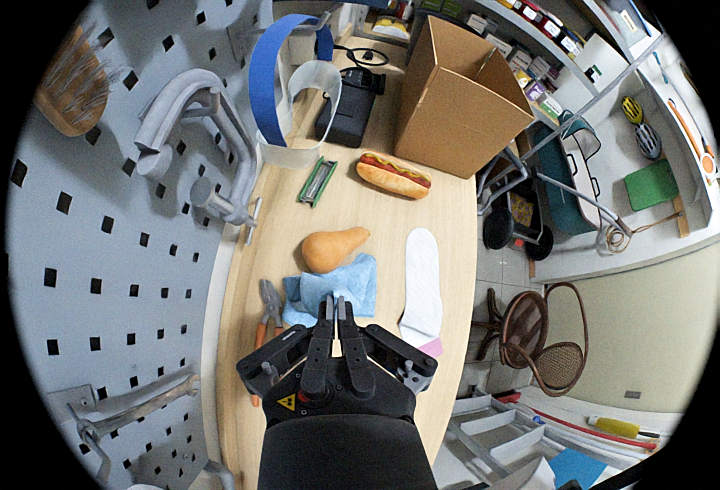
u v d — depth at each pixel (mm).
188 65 81
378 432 54
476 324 1201
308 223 373
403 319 348
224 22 86
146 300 97
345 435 51
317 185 389
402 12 600
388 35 572
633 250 526
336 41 452
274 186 367
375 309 356
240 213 176
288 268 349
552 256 1254
